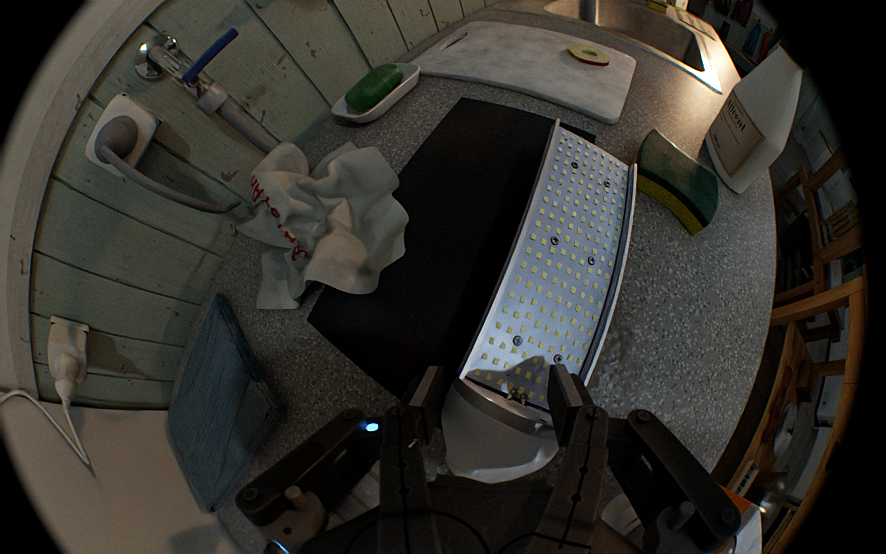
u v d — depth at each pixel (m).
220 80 0.162
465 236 0.191
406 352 0.184
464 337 0.174
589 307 0.127
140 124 0.096
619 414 0.130
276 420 0.204
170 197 0.101
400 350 0.185
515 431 0.091
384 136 0.253
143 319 0.224
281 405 0.206
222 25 0.110
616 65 0.179
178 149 0.173
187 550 0.113
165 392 0.295
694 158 0.138
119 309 0.181
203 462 0.210
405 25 0.272
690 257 0.131
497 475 0.096
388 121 0.259
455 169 0.209
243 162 0.259
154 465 0.185
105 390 0.169
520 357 0.127
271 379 0.222
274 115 0.251
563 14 0.308
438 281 0.189
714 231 0.123
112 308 0.169
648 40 0.290
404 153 0.237
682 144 0.145
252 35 0.147
